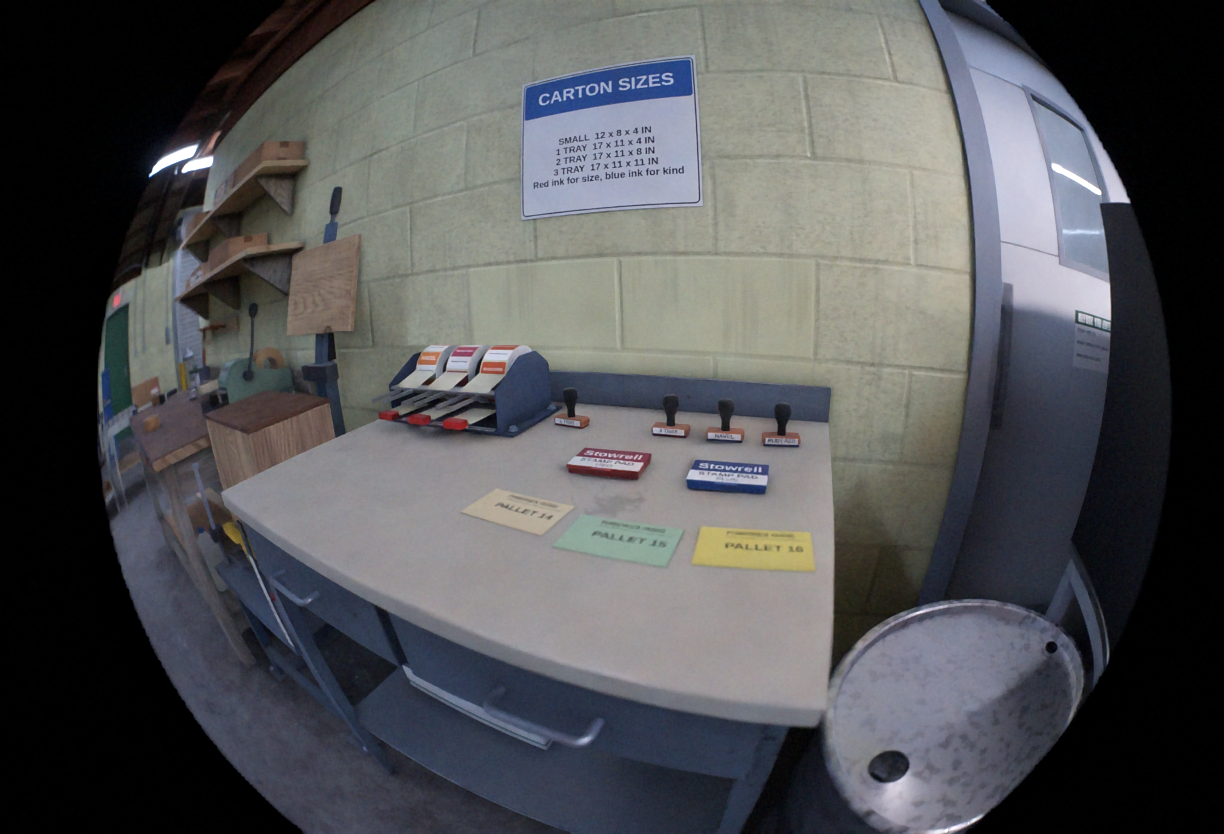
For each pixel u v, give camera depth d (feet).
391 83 3.487
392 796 2.576
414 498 2.091
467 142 3.410
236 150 4.828
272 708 3.066
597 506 2.043
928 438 2.865
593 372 3.520
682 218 3.058
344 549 1.619
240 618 3.632
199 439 3.266
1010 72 1.998
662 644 1.227
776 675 1.071
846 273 2.794
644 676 1.108
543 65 3.013
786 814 1.471
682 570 1.576
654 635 1.265
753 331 3.110
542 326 3.626
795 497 2.048
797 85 2.507
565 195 3.268
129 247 7.787
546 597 1.439
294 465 2.417
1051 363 2.746
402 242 3.894
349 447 2.737
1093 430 2.644
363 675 4.091
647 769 2.534
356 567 1.512
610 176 3.121
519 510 1.997
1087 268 2.323
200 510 5.393
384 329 4.233
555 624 1.313
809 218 2.777
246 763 1.861
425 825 2.345
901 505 3.047
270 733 2.668
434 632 1.345
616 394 3.474
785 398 3.071
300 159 4.100
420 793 2.721
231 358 5.869
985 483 3.227
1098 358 2.482
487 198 3.491
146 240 9.167
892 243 2.627
